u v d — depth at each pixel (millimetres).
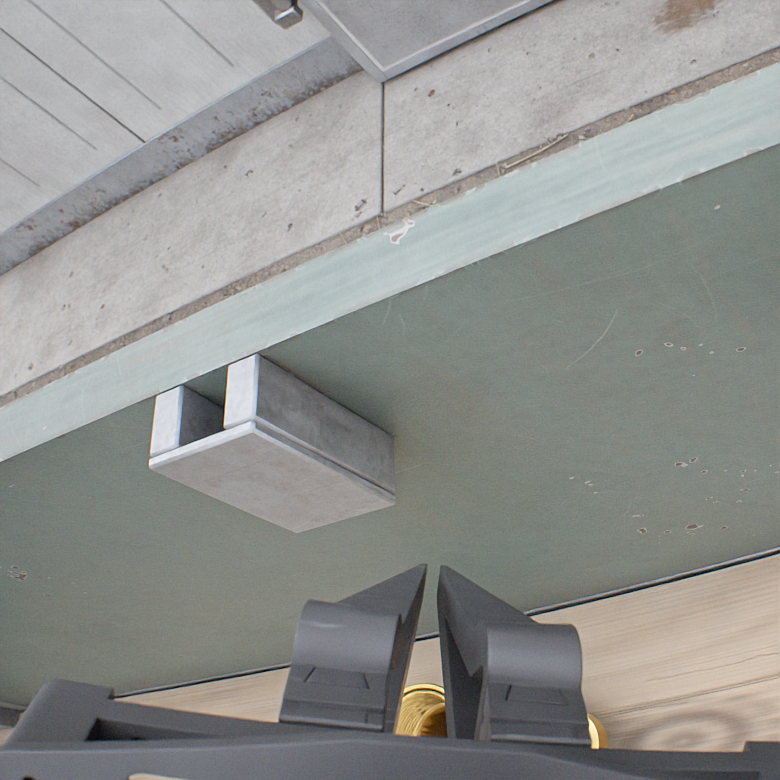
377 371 285
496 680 181
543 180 246
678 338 288
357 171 1664
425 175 1572
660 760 165
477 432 327
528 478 366
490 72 1618
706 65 1394
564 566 465
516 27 1644
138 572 420
